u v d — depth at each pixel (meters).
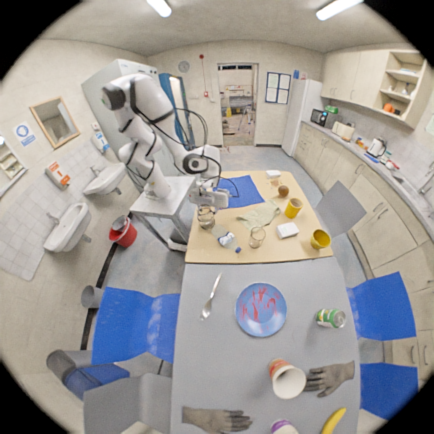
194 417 0.144
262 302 0.403
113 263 1.271
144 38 0.665
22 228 0.335
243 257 0.529
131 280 1.143
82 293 0.787
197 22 0.588
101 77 0.546
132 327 0.451
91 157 0.964
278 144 2.933
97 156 1.042
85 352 0.519
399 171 0.671
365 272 0.923
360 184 0.980
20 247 0.307
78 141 0.763
